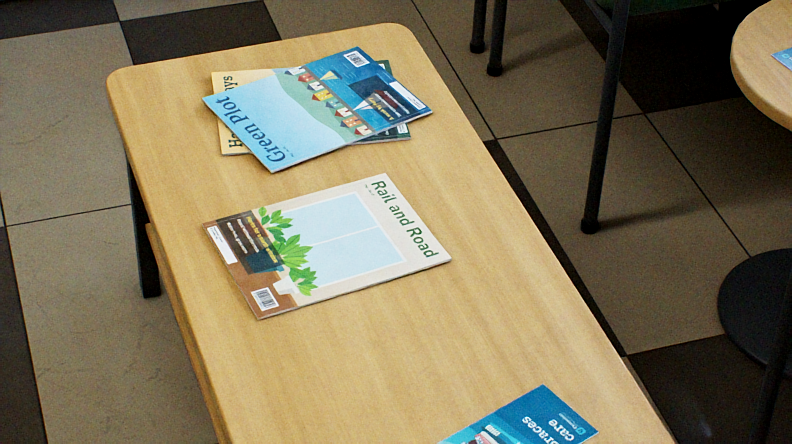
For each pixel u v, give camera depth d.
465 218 2.195
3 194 2.902
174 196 2.224
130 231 2.826
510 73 3.231
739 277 2.732
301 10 3.406
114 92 2.418
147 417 2.476
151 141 2.323
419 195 2.233
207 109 2.387
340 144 2.309
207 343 1.995
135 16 3.378
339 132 2.331
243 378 1.949
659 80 3.219
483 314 2.044
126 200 2.893
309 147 2.301
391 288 2.081
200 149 2.309
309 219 2.181
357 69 2.460
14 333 2.618
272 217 2.184
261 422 1.892
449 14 3.402
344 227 2.169
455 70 3.236
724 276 2.755
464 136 2.343
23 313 2.656
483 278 2.099
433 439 1.875
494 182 2.259
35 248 2.786
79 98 3.141
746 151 3.036
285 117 2.358
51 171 2.957
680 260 2.786
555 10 3.421
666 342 2.624
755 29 2.432
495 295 2.073
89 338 2.612
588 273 2.755
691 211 2.893
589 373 1.964
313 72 2.452
